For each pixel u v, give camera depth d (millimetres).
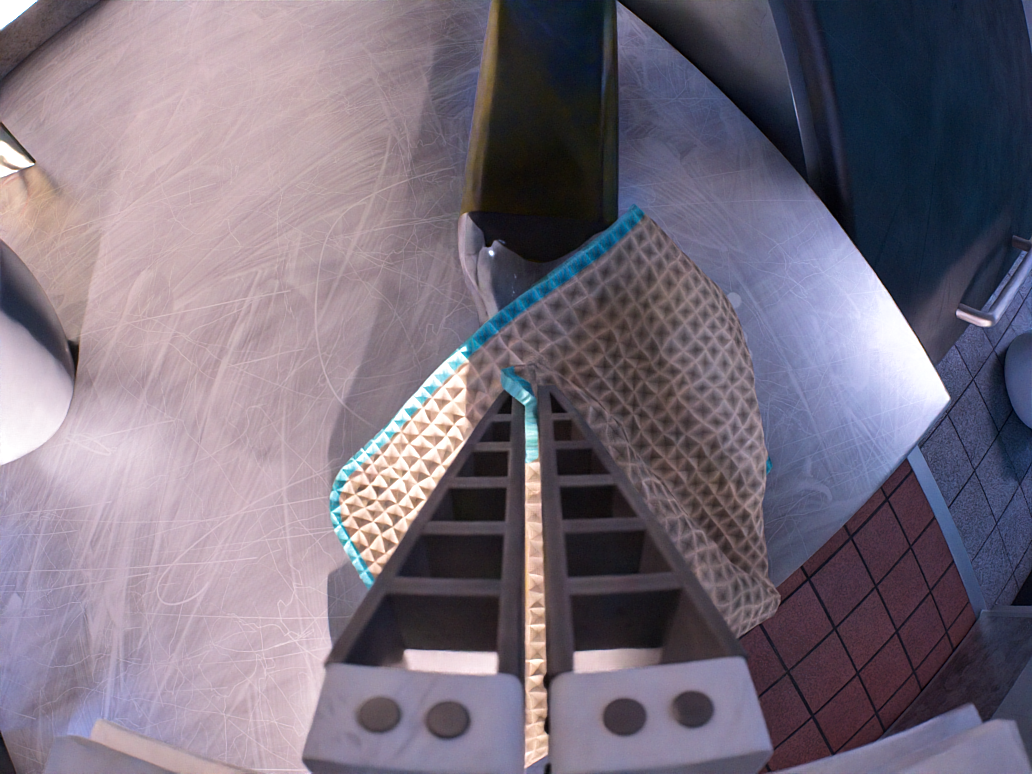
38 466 174
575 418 109
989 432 1163
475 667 70
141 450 180
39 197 212
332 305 200
